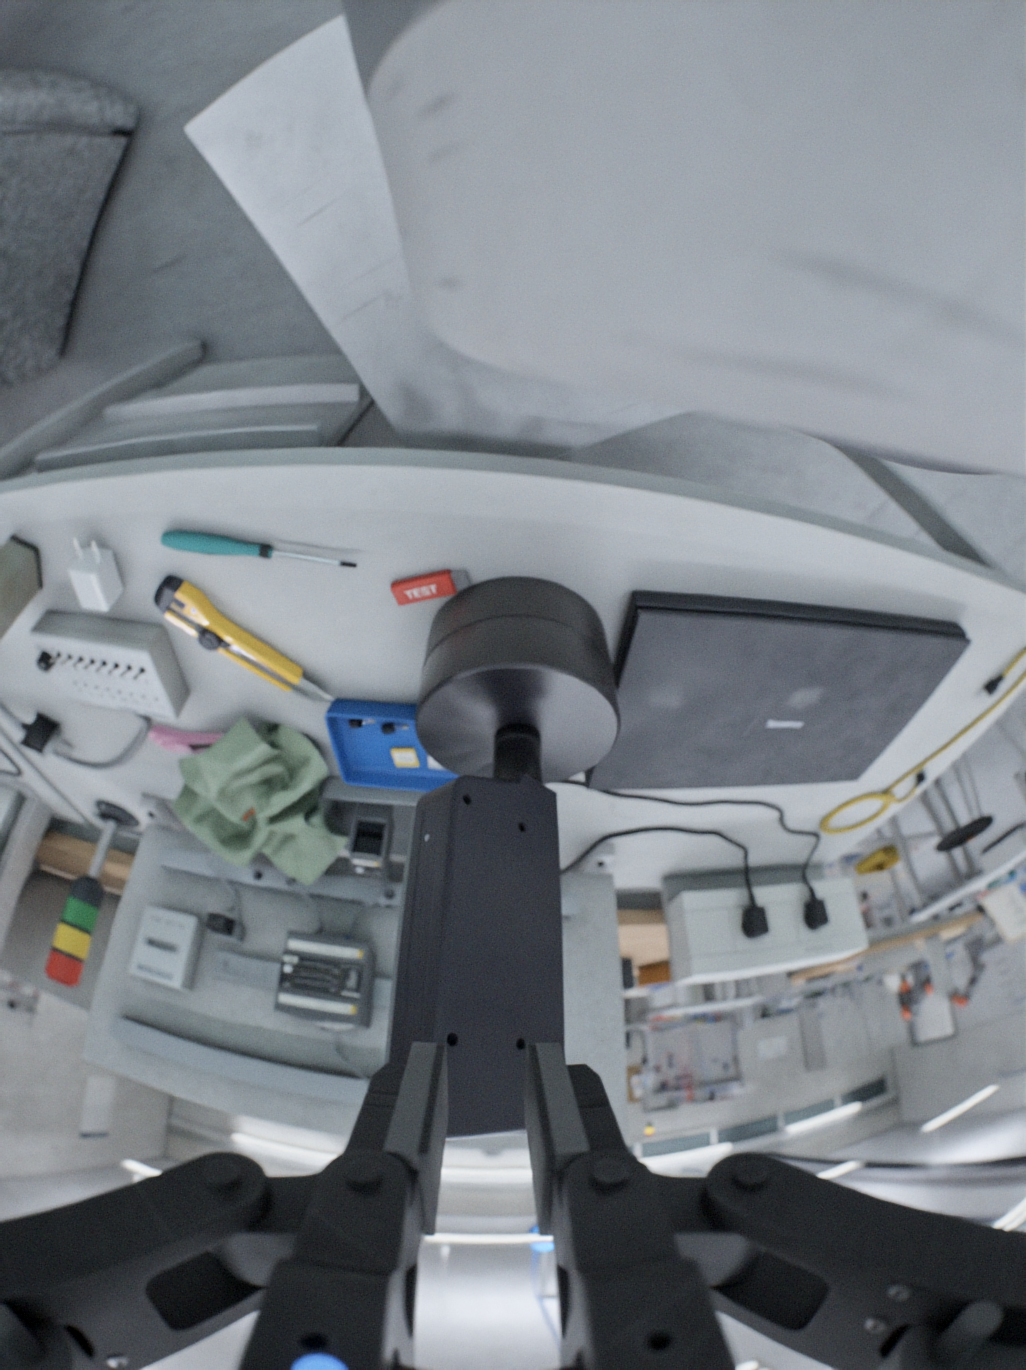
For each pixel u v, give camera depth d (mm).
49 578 329
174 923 528
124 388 620
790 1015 5791
